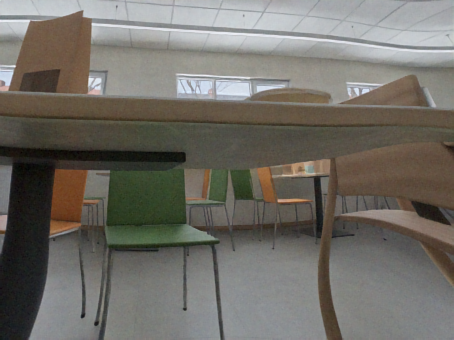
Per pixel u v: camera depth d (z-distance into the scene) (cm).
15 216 47.0
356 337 119.5
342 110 22.3
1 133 25.4
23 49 51.0
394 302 153.1
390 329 132.2
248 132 22.7
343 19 355.5
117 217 123.4
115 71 422.0
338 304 135.1
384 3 311.9
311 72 460.6
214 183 294.4
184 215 132.2
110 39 415.8
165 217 129.3
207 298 135.7
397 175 56.5
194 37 406.8
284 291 141.5
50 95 20.1
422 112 23.2
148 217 127.2
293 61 464.3
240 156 45.2
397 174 56.5
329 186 76.6
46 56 48.9
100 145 32.2
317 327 116.9
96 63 423.2
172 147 33.9
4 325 42.4
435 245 53.2
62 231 105.5
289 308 125.0
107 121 20.1
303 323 116.9
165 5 333.6
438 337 142.5
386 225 59.0
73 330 109.8
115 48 436.0
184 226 124.7
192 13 348.8
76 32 49.2
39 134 24.9
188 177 378.3
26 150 37.1
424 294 174.3
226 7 336.4
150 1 326.5
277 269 180.5
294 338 108.6
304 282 153.2
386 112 22.7
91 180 363.3
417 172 53.2
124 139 27.4
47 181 52.2
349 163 71.3
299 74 456.6
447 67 499.1
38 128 21.9
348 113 22.2
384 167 59.7
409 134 25.4
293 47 435.5
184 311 120.8
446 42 406.4
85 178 135.7
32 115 19.4
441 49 370.4
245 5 332.4
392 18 341.5
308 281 154.7
